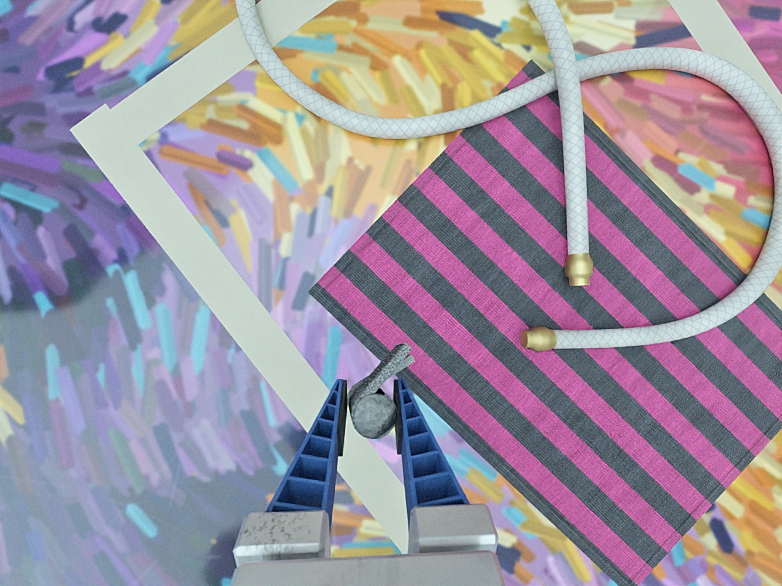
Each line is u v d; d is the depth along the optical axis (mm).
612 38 268
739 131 272
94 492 256
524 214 264
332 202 261
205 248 257
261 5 257
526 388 266
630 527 270
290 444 261
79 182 254
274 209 259
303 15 259
